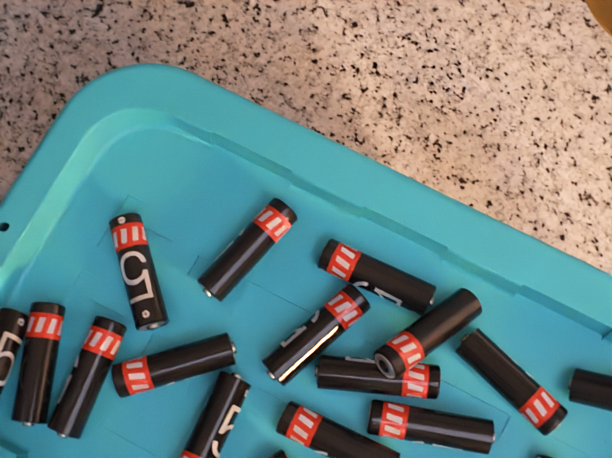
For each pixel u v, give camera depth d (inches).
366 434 14.99
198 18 29.82
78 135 15.99
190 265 15.81
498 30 29.54
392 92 29.00
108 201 16.16
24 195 15.71
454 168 28.27
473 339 14.83
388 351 14.30
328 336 14.95
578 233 27.64
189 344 15.00
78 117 16.09
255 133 15.95
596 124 28.59
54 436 15.05
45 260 15.88
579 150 28.37
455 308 14.88
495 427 15.03
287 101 28.97
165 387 15.25
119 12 29.92
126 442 15.01
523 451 14.87
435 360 15.30
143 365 14.81
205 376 15.33
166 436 15.03
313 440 14.47
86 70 29.37
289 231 15.95
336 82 29.12
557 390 15.13
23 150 28.65
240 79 29.20
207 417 14.58
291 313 15.60
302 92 29.04
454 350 15.34
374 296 15.62
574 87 28.95
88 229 16.02
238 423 15.07
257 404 15.19
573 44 29.36
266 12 29.84
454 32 29.54
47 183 15.76
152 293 15.17
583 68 29.12
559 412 14.51
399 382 14.67
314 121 28.77
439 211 15.51
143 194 16.18
